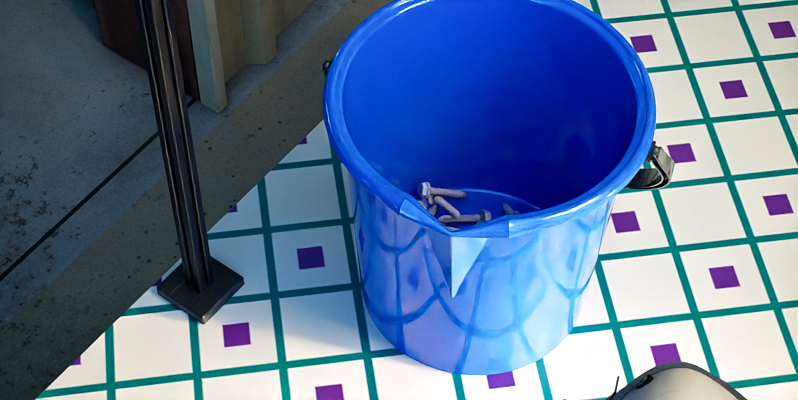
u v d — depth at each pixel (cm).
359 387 134.0
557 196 142.5
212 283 139.5
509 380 134.6
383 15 126.0
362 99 128.6
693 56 159.7
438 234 114.9
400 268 124.1
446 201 143.8
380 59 128.3
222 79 251.1
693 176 149.4
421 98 136.0
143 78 261.0
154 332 137.5
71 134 252.9
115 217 242.0
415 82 134.0
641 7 164.2
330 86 120.6
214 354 136.0
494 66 134.5
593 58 127.3
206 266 137.0
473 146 142.7
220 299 138.4
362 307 139.3
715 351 136.6
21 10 271.1
